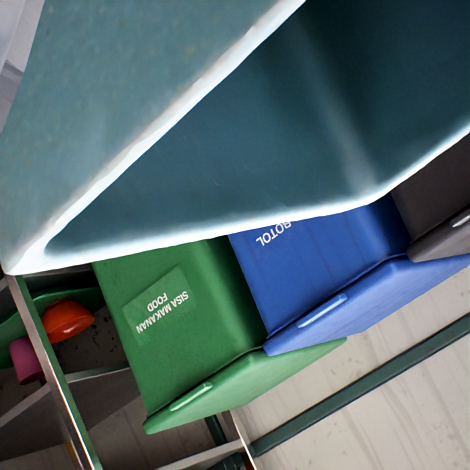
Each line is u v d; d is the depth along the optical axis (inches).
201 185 7.02
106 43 5.12
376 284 72.90
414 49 7.72
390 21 7.80
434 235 70.21
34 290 91.41
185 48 4.76
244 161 7.40
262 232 78.38
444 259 77.90
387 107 7.94
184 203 6.84
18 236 5.64
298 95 8.11
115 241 6.33
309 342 80.64
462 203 69.40
